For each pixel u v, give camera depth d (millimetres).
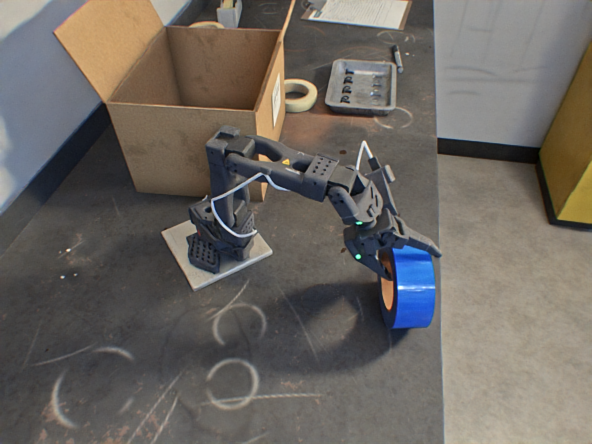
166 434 575
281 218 833
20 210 811
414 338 660
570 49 1869
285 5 1511
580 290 1759
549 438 1391
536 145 2211
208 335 670
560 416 1435
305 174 530
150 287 732
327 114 1063
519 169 2259
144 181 867
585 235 1952
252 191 847
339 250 777
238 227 665
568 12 1775
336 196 525
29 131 842
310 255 771
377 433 571
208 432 576
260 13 1470
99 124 1009
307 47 1299
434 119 1040
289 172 542
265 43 946
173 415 591
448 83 2079
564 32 1829
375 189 573
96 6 764
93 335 674
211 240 721
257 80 1010
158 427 581
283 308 700
